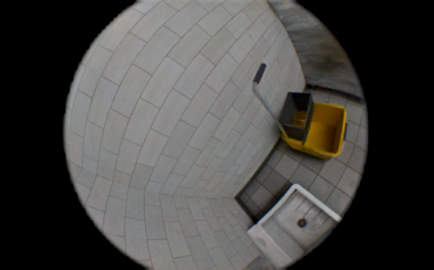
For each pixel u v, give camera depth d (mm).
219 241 443
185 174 601
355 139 430
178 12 260
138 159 434
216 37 380
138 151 422
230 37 404
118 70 265
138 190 476
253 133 737
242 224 675
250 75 542
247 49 467
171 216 464
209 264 274
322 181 567
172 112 438
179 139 501
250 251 423
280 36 517
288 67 667
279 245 394
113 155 363
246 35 429
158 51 311
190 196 703
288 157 894
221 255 349
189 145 539
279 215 679
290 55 631
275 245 404
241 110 607
